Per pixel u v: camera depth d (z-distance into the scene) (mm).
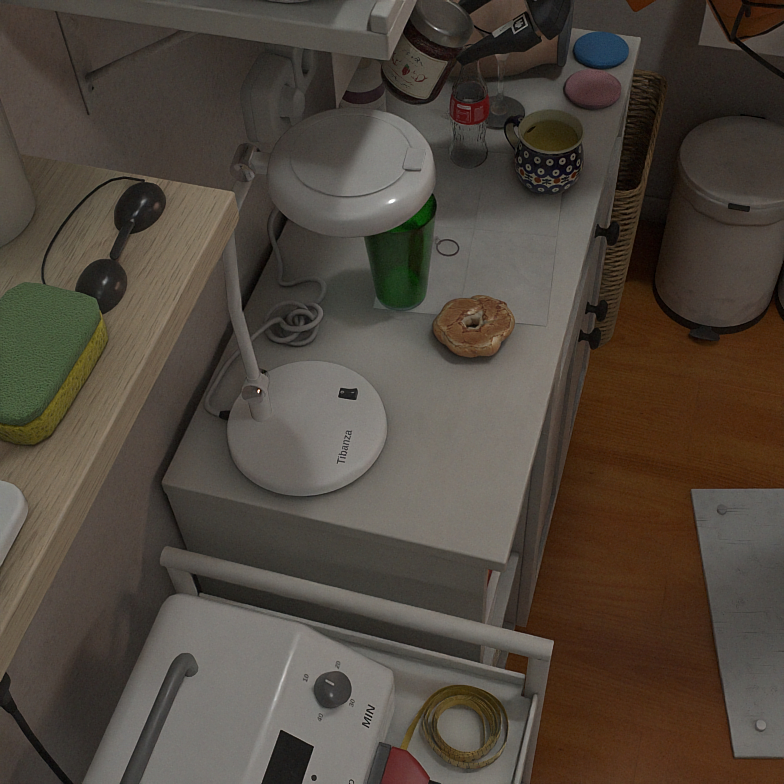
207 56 1185
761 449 2267
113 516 1188
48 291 648
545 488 1693
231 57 1247
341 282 1427
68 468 608
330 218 918
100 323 645
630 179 2483
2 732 1046
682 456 2264
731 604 2054
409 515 1220
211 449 1282
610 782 1884
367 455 1245
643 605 2073
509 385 1320
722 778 1881
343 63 1125
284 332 1381
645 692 1974
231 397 1325
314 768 1071
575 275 1420
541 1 1233
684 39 2275
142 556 1286
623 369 2400
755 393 2350
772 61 2258
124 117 1037
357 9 729
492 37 1267
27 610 574
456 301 1363
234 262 1079
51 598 1088
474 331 1335
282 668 1095
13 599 563
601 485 2230
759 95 2326
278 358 1357
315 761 1074
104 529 1173
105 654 1240
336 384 1301
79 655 1175
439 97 1637
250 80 1294
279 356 1359
